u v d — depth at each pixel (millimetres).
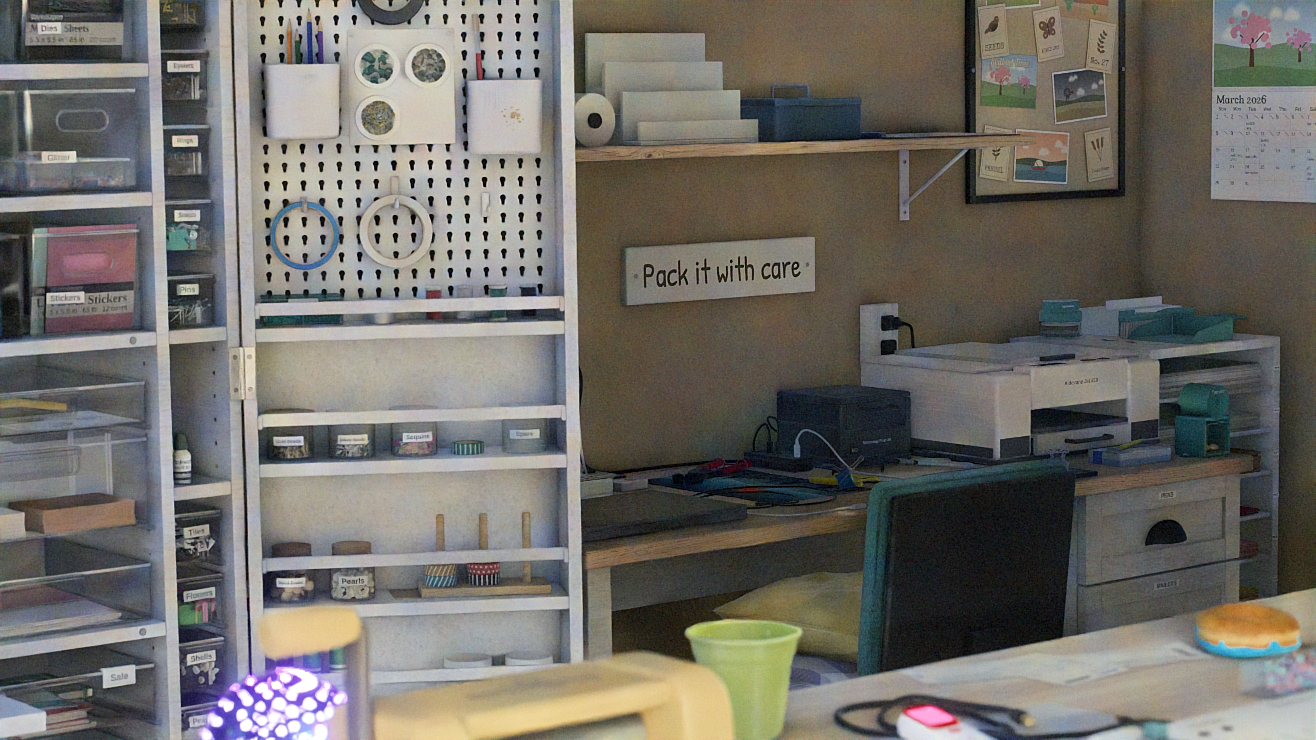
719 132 4807
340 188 3903
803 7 5138
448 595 3898
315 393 3929
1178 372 5305
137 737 3845
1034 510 4182
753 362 5125
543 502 3994
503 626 4003
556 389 3977
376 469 3840
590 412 4898
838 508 4452
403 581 3975
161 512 3743
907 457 4996
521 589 3913
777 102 4869
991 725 2293
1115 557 4854
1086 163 5626
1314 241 5414
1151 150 5717
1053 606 4247
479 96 3831
